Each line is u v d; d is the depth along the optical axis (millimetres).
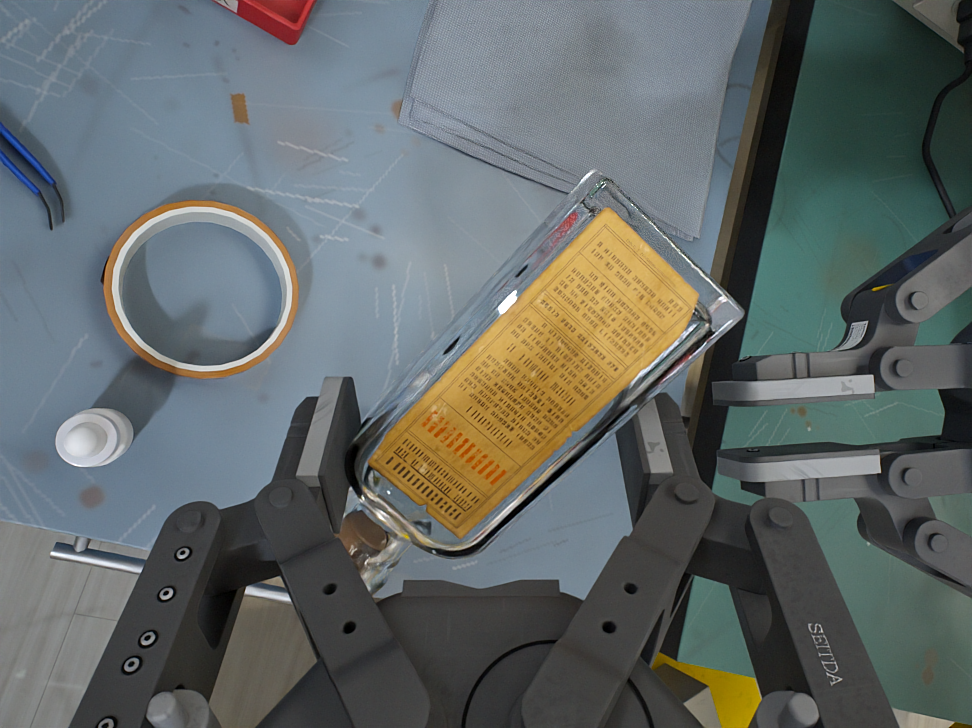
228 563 151
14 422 318
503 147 423
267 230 350
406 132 404
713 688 1120
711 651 463
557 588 135
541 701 110
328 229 382
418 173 405
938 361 189
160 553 142
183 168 355
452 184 413
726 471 196
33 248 326
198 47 362
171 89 355
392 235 396
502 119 421
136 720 117
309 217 378
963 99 613
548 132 433
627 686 119
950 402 210
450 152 414
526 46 433
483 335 159
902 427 552
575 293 155
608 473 442
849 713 114
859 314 203
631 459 171
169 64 356
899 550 196
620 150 454
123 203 343
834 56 553
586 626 122
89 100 340
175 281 349
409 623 130
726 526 149
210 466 349
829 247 535
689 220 475
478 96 416
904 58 586
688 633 457
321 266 379
